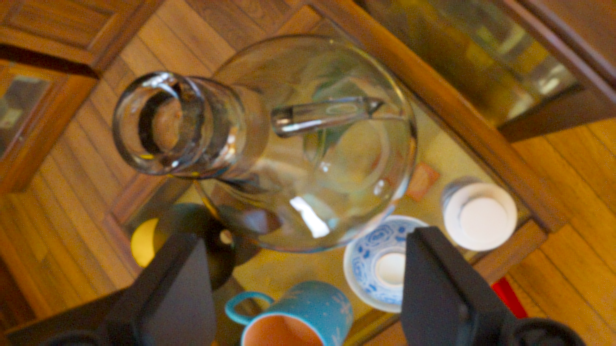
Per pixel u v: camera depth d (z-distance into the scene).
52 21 1.257
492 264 0.432
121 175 1.667
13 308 1.829
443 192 0.422
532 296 1.182
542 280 1.172
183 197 0.766
